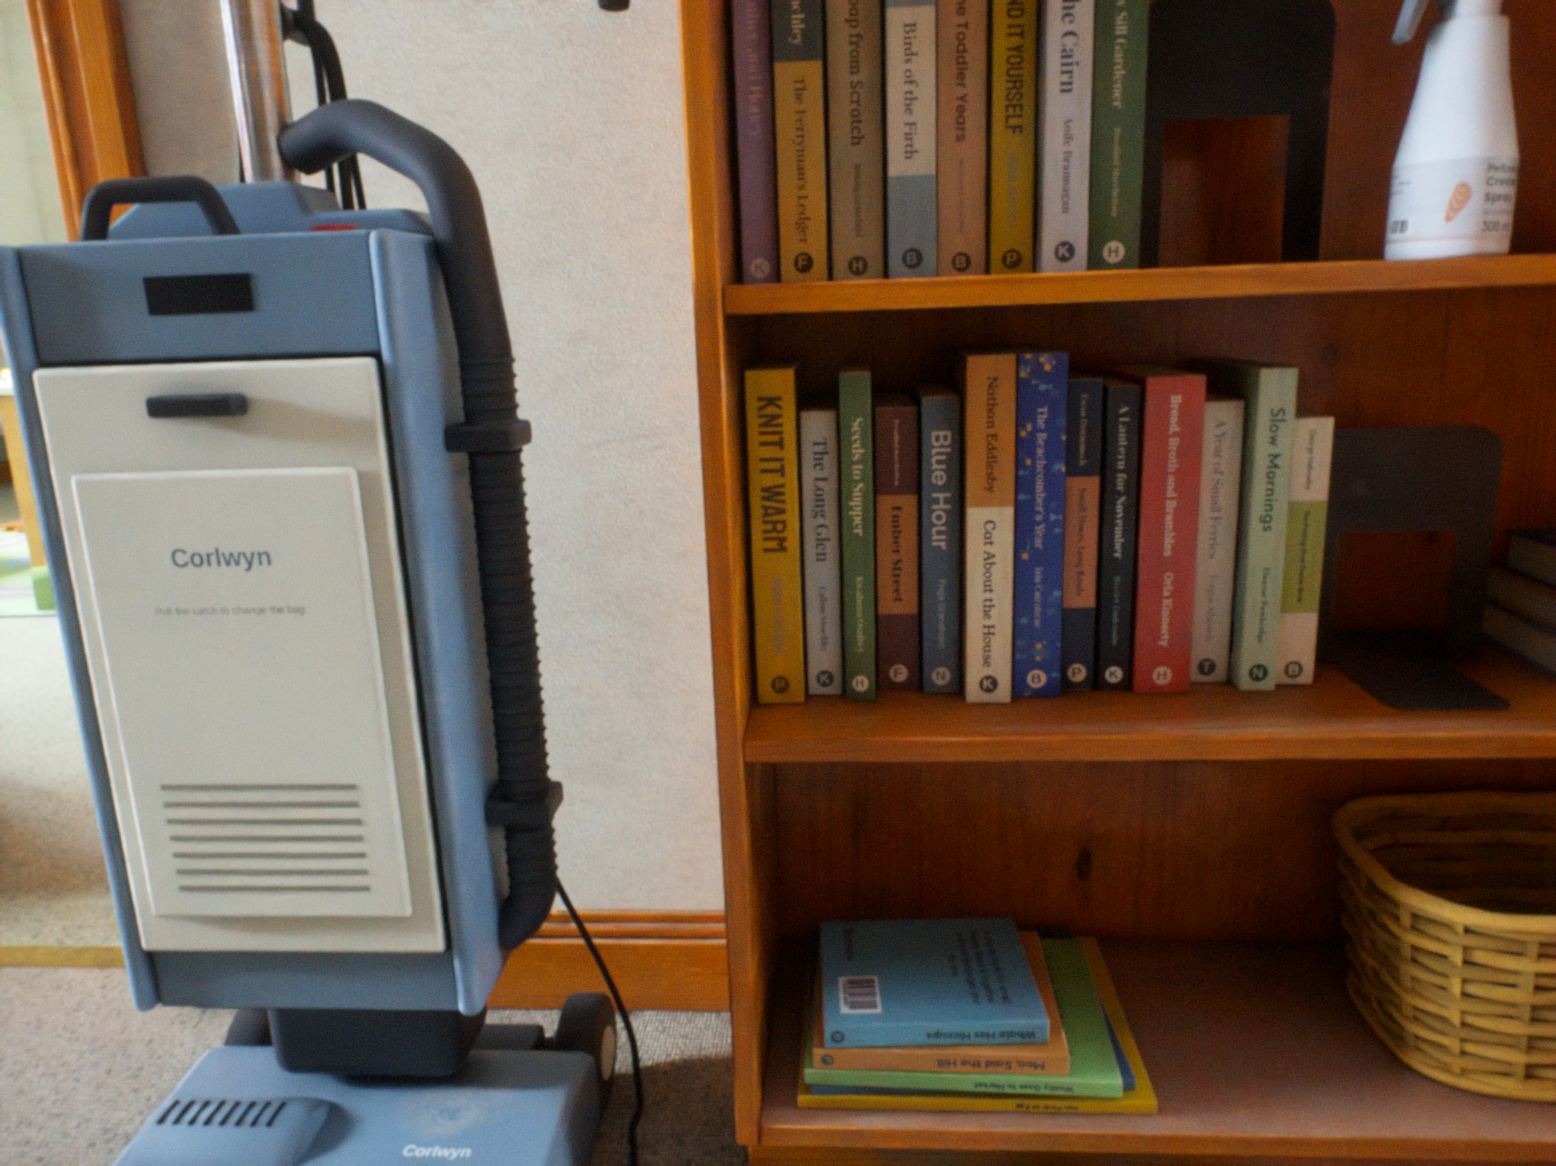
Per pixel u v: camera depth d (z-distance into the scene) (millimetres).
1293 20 683
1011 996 760
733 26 657
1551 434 818
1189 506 701
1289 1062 781
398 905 665
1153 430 691
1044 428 689
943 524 720
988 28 673
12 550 3270
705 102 588
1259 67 690
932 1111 746
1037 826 920
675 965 990
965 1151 766
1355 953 824
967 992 766
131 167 855
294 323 603
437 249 639
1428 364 812
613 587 929
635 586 927
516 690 689
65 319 611
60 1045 986
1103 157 653
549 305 877
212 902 673
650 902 997
